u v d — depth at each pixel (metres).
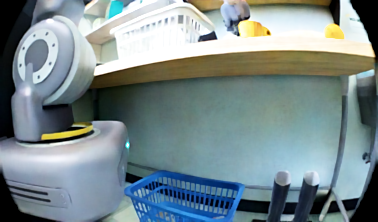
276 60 0.513
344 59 0.351
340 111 0.685
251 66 0.656
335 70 0.537
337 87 0.685
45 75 0.145
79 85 0.205
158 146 1.253
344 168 0.669
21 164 0.102
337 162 0.635
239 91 0.963
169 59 0.541
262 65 0.621
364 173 0.580
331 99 0.711
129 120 1.370
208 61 0.582
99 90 1.544
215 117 1.041
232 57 0.513
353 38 0.581
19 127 0.129
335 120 0.704
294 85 0.814
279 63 0.557
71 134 0.176
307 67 0.570
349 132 0.656
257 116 0.926
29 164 0.106
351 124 0.648
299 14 0.739
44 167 0.111
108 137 0.209
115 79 0.961
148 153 1.305
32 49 0.134
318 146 0.762
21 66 0.131
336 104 0.696
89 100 1.480
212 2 0.882
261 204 0.929
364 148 0.594
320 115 0.751
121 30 0.794
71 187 0.121
